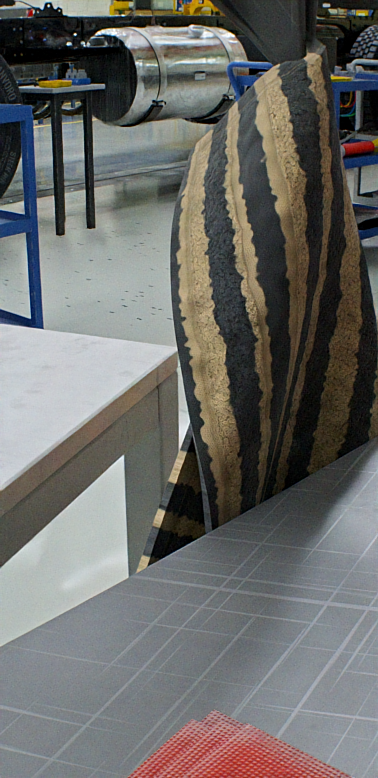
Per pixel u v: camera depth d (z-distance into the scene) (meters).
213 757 0.246
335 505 0.394
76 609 0.326
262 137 0.393
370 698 0.278
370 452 0.441
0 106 2.712
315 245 0.405
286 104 0.391
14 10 5.515
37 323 2.848
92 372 0.576
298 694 0.281
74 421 0.507
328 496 0.401
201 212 0.405
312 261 0.406
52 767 0.252
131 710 0.276
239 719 0.271
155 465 0.624
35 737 0.264
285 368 0.407
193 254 0.401
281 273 0.392
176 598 0.332
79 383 0.559
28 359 0.599
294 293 0.399
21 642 0.307
